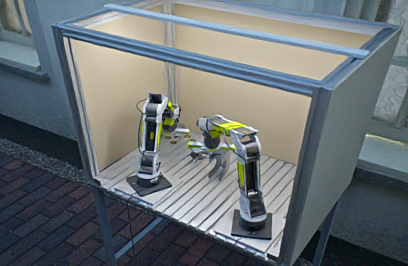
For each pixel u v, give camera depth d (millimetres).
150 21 1857
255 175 1582
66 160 3415
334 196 1708
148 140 1823
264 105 1930
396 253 2222
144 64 1937
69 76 1563
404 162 1937
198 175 1958
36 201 3027
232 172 1996
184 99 2176
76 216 2897
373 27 1460
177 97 2194
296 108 1849
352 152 1646
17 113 3396
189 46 1968
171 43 1971
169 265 2541
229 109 2054
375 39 1340
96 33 1398
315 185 1316
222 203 1812
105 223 2107
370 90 1436
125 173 1969
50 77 2901
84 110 1680
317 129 1123
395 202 2048
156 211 1764
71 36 1433
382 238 2213
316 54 1663
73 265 2547
